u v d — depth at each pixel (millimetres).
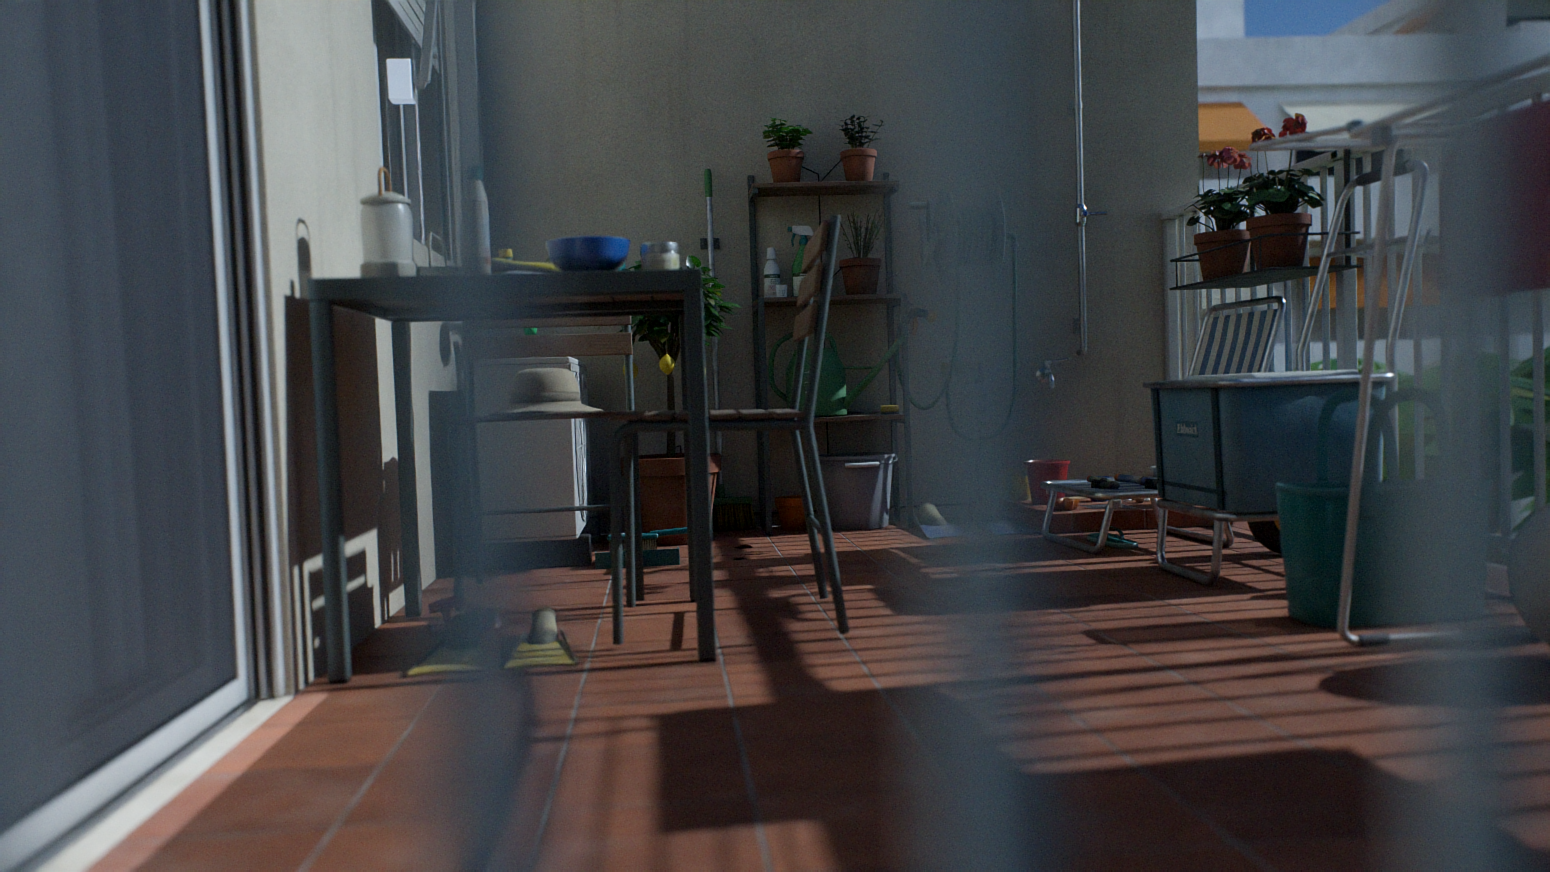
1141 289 4635
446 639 147
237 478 2101
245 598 2110
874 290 4354
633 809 1496
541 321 3293
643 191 4449
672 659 2328
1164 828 1374
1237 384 2788
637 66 4430
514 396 149
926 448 4581
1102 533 3482
